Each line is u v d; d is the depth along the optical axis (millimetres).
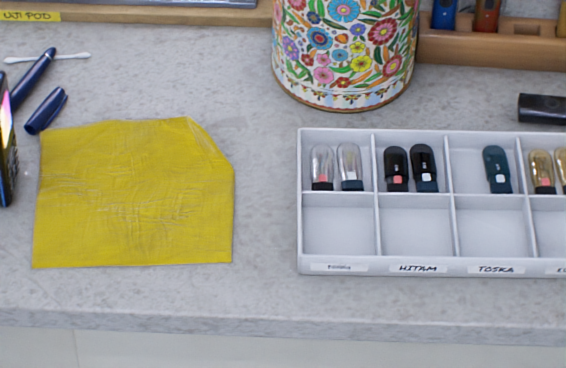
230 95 1200
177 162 1141
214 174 1133
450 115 1188
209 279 1062
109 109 1186
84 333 1079
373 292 1056
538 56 1216
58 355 1133
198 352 1090
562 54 1212
